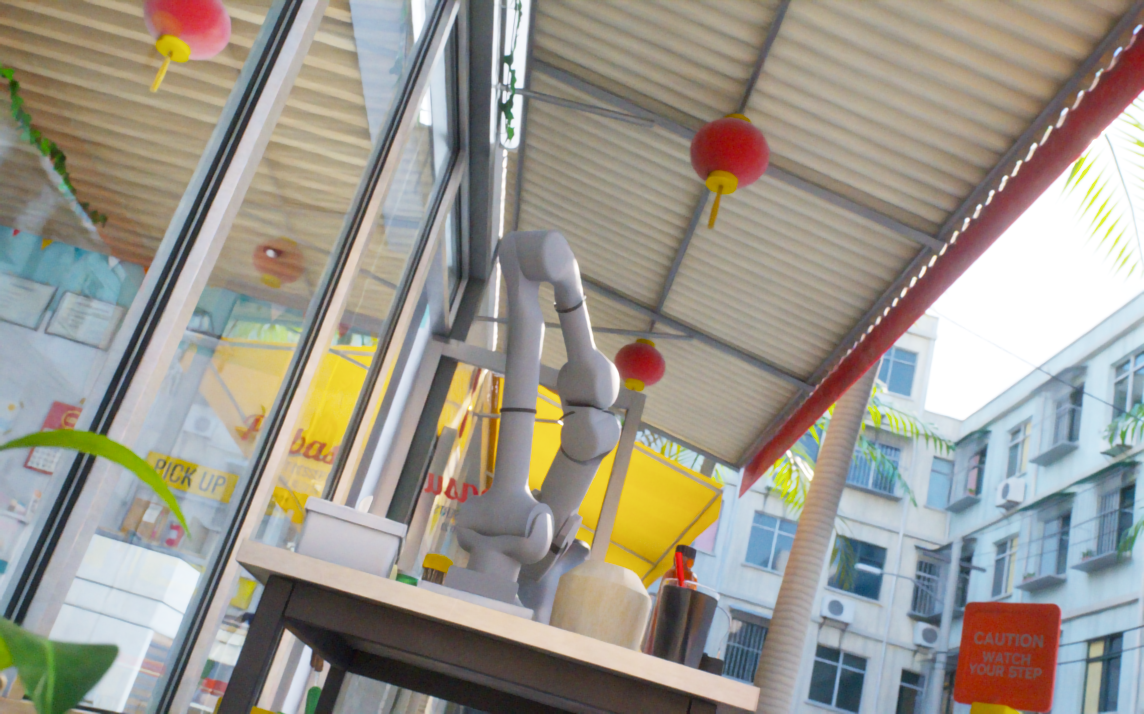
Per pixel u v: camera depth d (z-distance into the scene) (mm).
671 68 3380
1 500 5586
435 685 1884
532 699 1897
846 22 2922
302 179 4557
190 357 5937
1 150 5158
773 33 3023
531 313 1379
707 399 5512
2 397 5777
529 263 1375
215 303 6061
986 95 2903
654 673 1199
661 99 3535
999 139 3036
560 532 1559
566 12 3390
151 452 5692
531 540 1317
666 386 5609
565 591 1350
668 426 6077
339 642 1739
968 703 2623
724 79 3339
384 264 5125
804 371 4773
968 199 3265
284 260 5413
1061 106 2849
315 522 1263
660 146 3763
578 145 4011
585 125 3858
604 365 1504
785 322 4473
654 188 4051
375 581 1211
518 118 3754
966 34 2757
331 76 3868
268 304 6083
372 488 4419
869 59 2994
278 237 5278
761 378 5023
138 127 4580
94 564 2542
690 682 1199
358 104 4012
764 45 3082
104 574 2536
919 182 3357
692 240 4208
